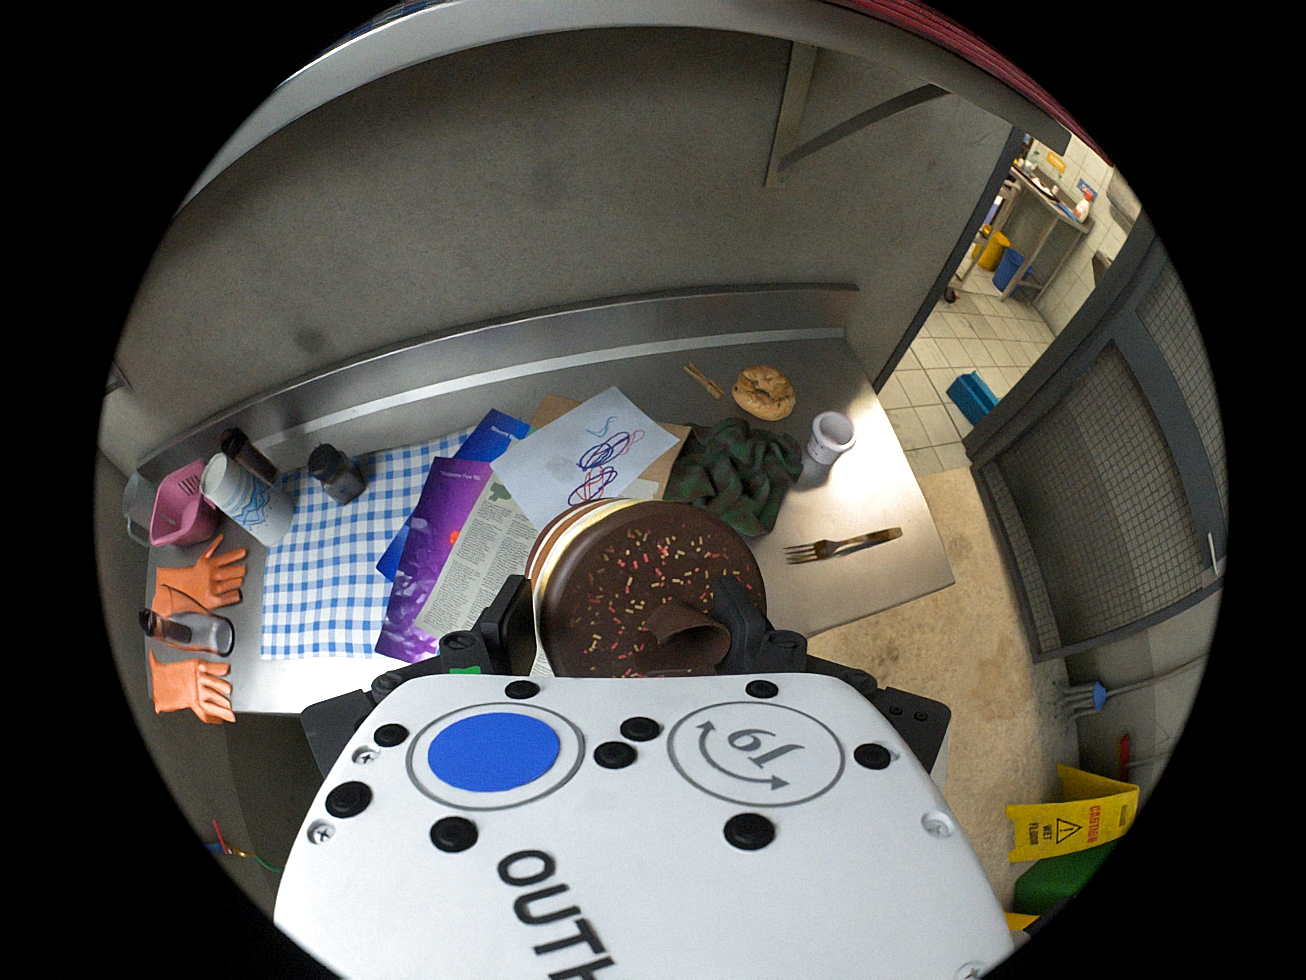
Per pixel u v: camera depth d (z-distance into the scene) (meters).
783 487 0.595
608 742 0.062
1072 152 1.228
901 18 0.060
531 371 0.657
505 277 0.521
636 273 0.570
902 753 0.060
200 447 0.522
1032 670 1.314
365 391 0.593
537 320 0.580
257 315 0.405
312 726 0.074
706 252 0.558
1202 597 0.503
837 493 0.601
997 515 1.525
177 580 0.461
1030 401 1.273
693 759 0.060
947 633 1.378
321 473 0.482
